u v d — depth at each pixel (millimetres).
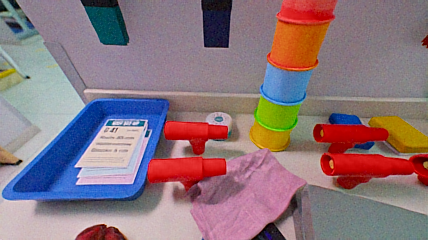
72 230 295
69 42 423
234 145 431
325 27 249
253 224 281
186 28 388
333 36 385
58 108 1833
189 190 309
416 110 483
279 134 383
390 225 243
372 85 461
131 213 313
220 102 495
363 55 410
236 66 443
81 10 376
